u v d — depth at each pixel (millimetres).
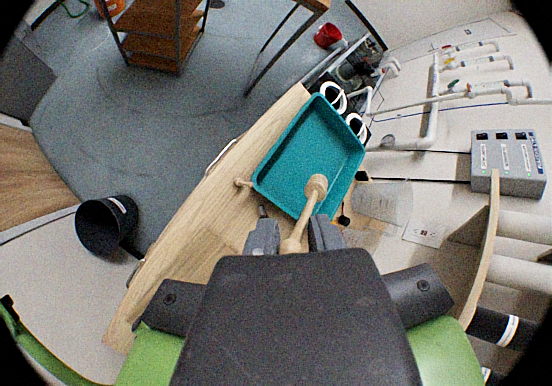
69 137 722
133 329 189
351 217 599
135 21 509
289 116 467
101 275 553
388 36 1898
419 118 777
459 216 374
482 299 177
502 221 167
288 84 1453
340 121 478
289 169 473
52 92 553
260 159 441
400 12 1390
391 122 966
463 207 374
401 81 1169
